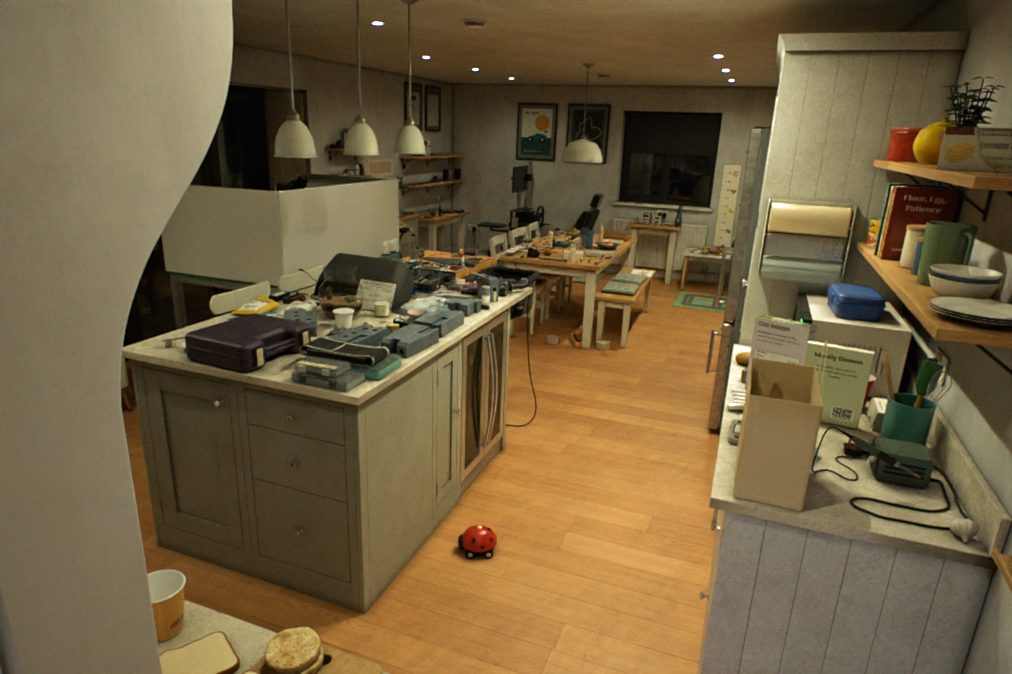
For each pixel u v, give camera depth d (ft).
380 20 12.809
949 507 5.409
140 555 2.592
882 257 7.298
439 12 11.689
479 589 8.752
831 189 8.593
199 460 8.613
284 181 20.025
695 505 10.948
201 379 8.153
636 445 12.996
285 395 7.715
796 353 7.348
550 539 9.887
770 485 5.323
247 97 19.065
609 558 9.494
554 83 27.325
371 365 7.699
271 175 19.878
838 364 6.769
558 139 28.434
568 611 8.410
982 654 4.840
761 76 21.108
